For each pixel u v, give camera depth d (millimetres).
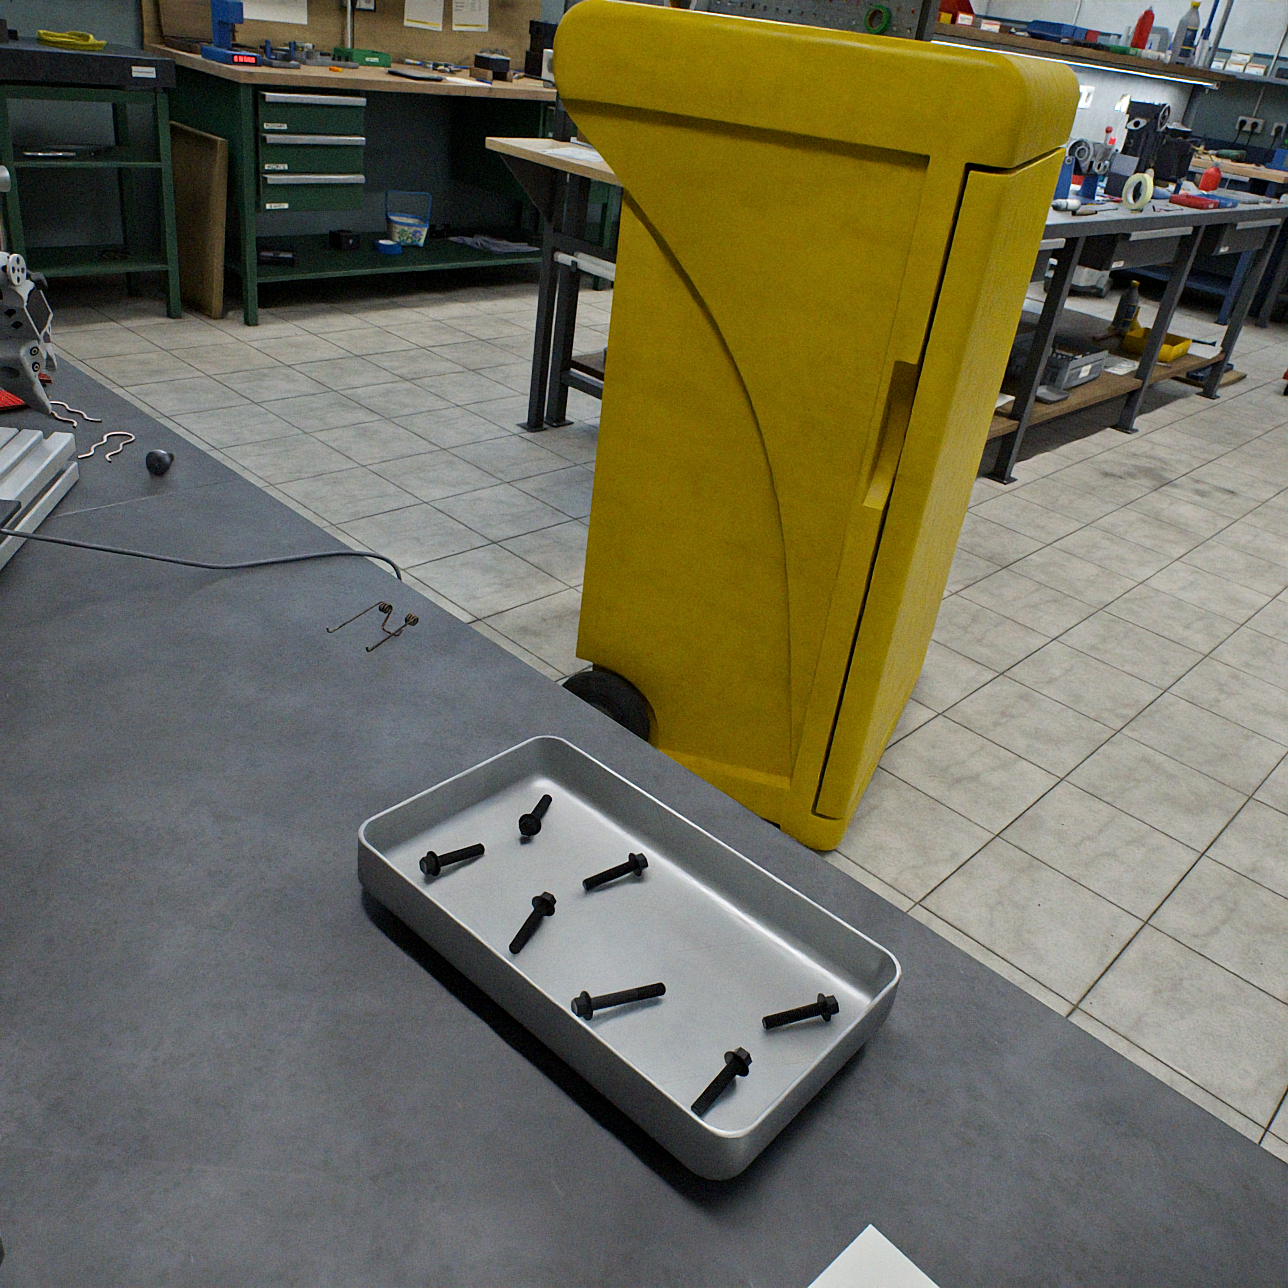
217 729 671
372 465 3360
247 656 743
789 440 1783
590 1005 499
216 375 3855
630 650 2094
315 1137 450
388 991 518
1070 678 2792
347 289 5064
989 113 1474
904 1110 500
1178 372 4963
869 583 1853
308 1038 490
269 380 3883
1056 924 1990
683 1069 490
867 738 1967
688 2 2938
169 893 552
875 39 1503
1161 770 2479
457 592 2749
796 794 2030
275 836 598
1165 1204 476
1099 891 2086
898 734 2461
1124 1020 1811
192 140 4300
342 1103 465
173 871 566
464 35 5263
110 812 596
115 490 930
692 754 2132
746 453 1842
